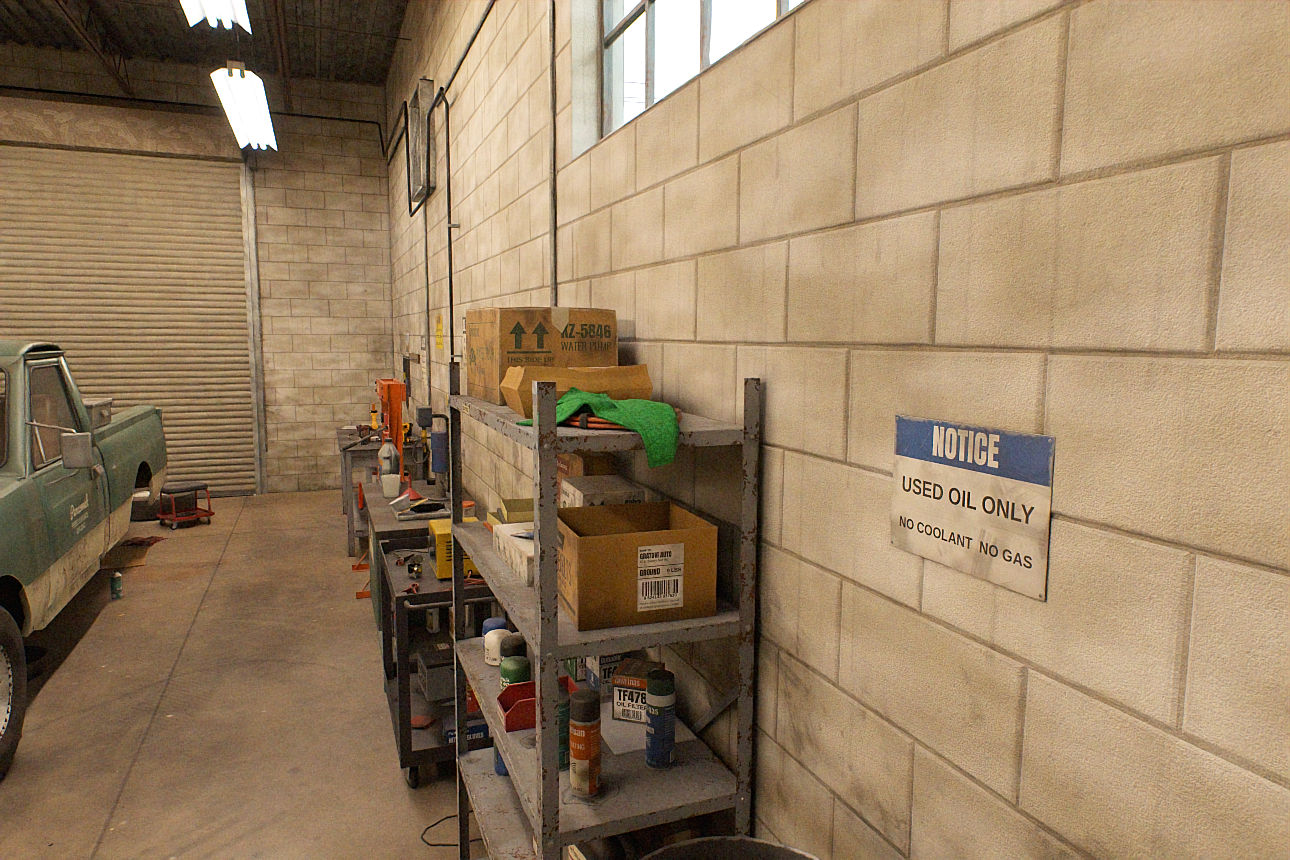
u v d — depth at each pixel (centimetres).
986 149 108.8
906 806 129.3
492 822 225.9
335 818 311.7
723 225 179.4
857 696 140.4
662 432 156.3
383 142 945.1
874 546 134.3
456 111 498.2
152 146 826.9
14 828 304.2
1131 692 92.2
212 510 849.6
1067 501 99.0
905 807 129.5
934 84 117.4
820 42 143.2
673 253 205.2
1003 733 109.9
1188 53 83.5
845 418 140.7
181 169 868.5
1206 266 82.5
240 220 894.0
